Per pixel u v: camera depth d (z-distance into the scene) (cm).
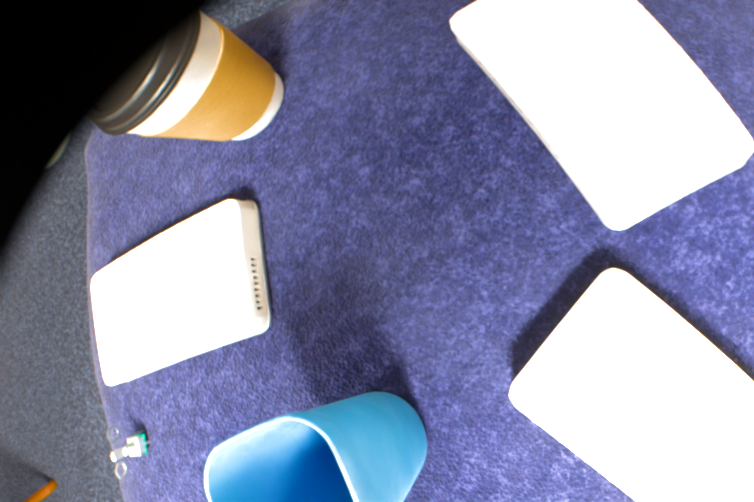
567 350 22.1
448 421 25.8
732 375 21.9
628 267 22.6
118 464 25.4
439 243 22.5
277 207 22.2
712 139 18.0
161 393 26.3
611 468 23.8
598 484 26.4
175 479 28.1
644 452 23.4
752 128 19.3
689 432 23.0
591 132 18.3
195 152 20.7
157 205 21.9
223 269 21.4
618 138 18.3
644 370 22.2
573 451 23.7
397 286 23.3
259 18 18.0
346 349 24.6
